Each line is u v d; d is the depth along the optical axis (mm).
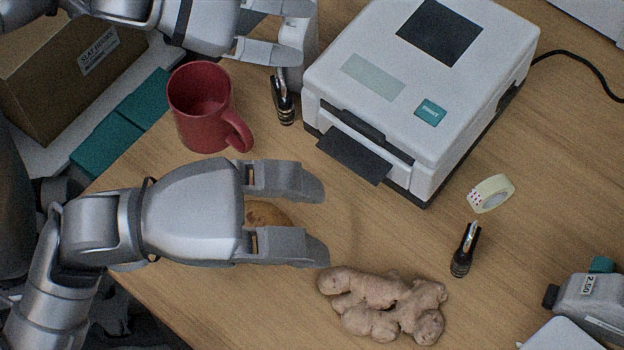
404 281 1068
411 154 1018
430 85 1041
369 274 1048
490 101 1064
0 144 1016
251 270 1083
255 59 1006
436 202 1116
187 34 965
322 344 1035
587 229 1090
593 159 1136
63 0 1097
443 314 1047
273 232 715
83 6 1095
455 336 1034
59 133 2129
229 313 1058
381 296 1030
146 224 716
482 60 1055
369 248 1090
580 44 1221
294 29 1088
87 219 720
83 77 2082
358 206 1118
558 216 1100
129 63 2210
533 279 1063
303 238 724
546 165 1134
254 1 988
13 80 1880
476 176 1131
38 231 1267
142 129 1965
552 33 1231
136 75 2207
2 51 1892
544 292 1054
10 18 1057
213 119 1091
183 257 704
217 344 1040
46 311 761
